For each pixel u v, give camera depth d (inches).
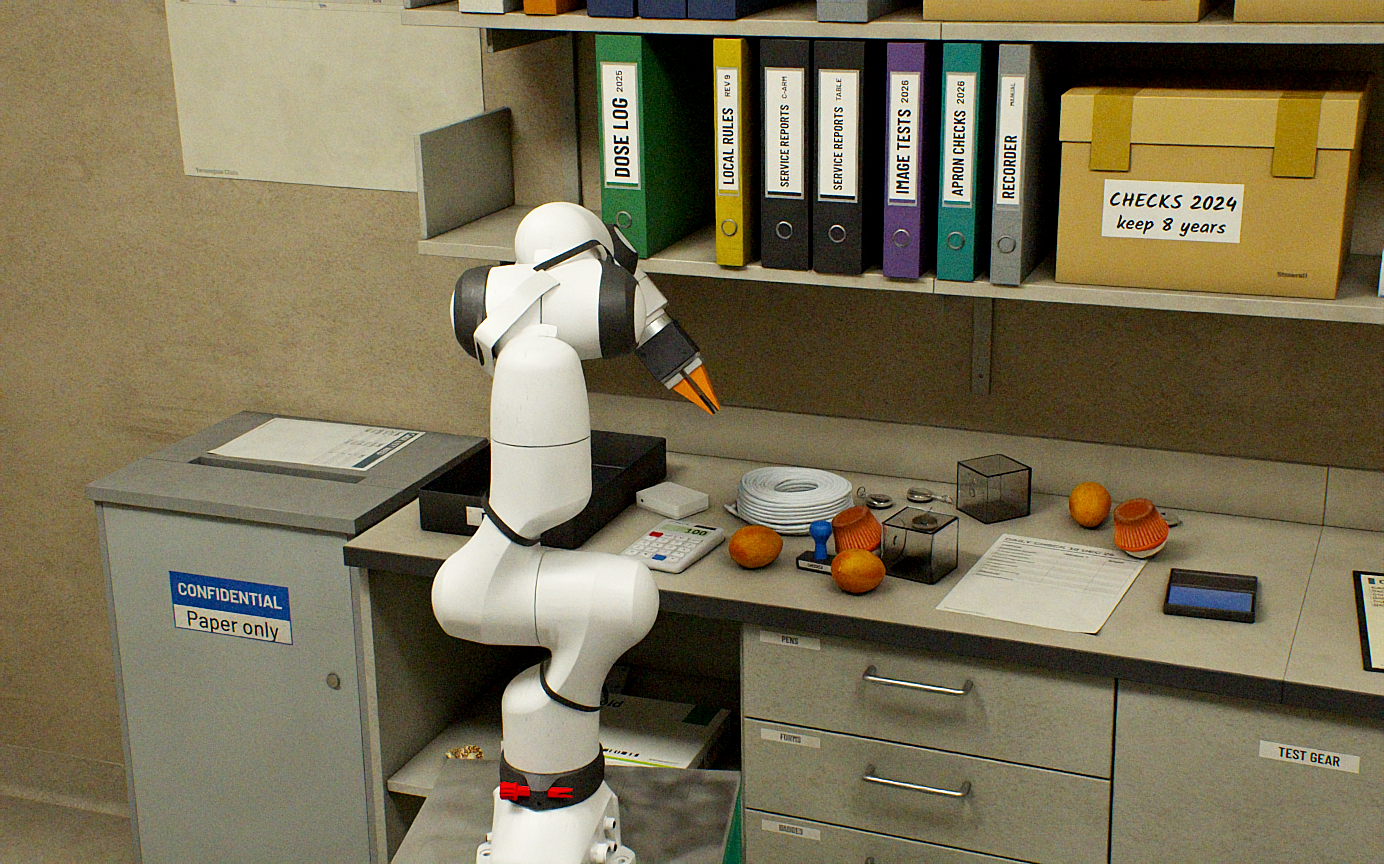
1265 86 96.79
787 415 119.14
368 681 112.10
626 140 105.16
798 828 102.94
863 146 100.10
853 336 116.54
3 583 149.29
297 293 131.07
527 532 81.42
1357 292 96.07
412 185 124.98
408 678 115.46
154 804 127.37
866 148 100.74
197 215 132.19
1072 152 97.12
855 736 100.01
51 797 153.75
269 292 131.91
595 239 85.92
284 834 123.94
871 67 100.10
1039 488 114.32
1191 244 96.35
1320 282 94.68
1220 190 95.05
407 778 114.46
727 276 105.53
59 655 149.43
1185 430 110.60
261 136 128.21
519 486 80.85
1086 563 103.57
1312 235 94.15
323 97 125.51
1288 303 94.69
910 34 97.65
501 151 120.11
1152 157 95.76
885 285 102.20
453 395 128.83
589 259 84.54
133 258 135.33
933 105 100.30
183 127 130.30
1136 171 96.25
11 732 153.75
